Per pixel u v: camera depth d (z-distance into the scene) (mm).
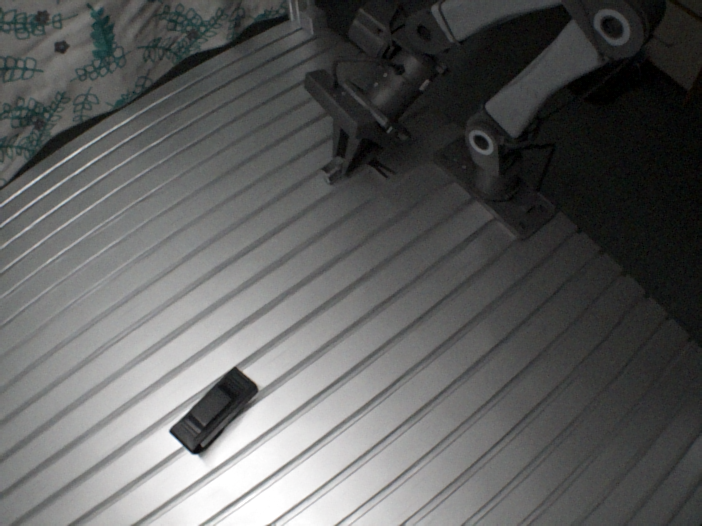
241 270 727
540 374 644
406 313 690
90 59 793
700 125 1898
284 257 740
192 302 705
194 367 660
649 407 613
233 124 863
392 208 770
